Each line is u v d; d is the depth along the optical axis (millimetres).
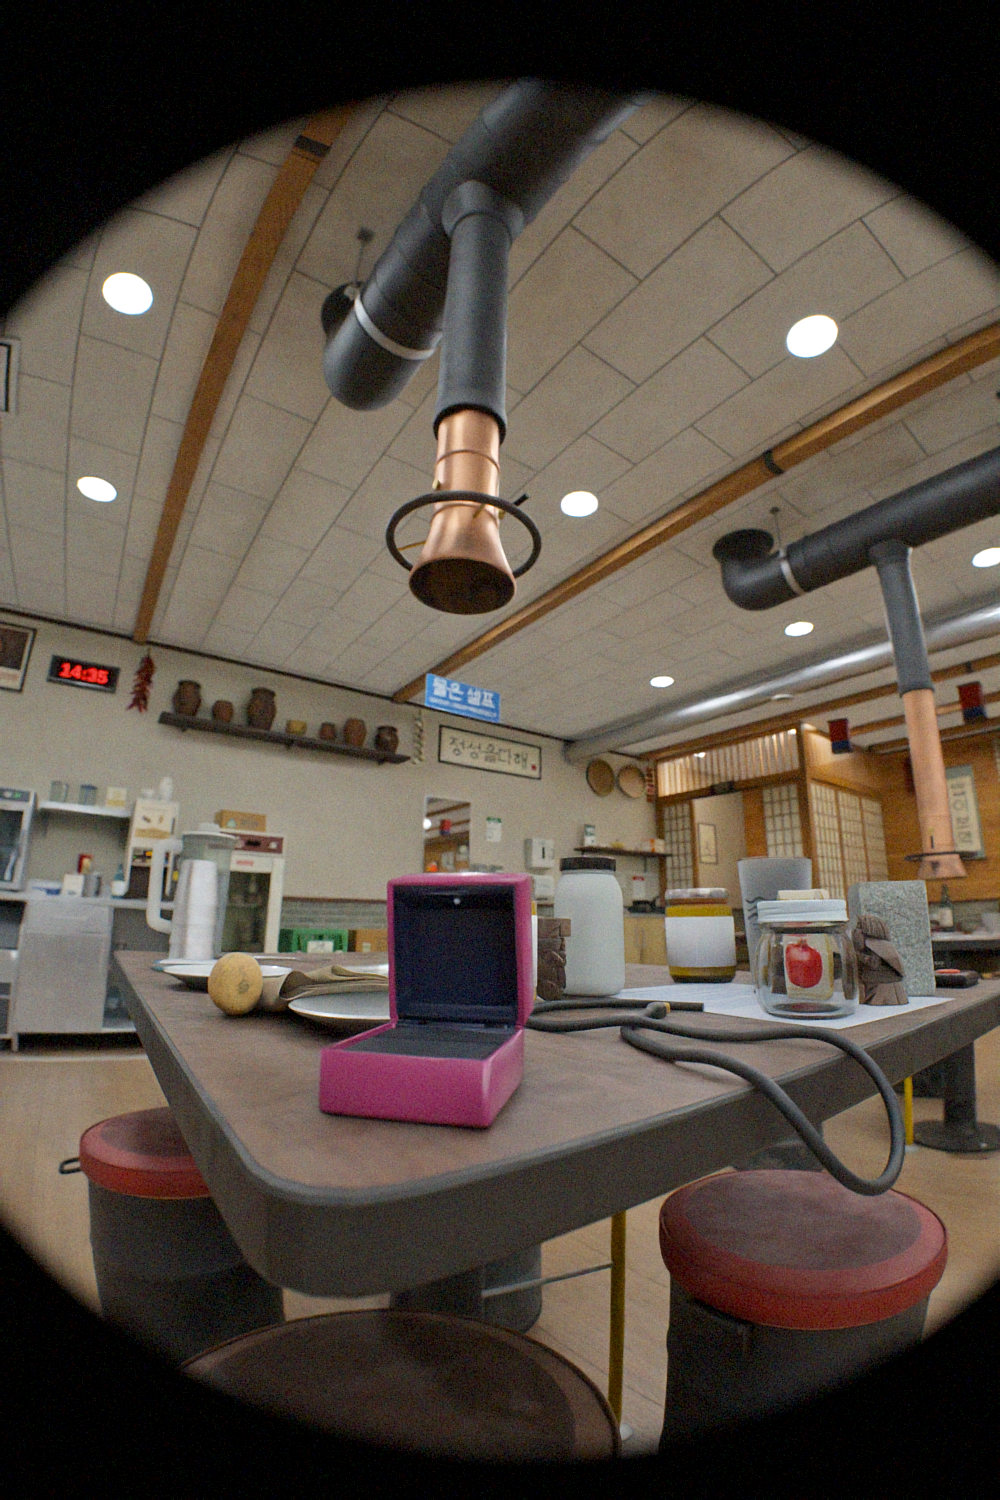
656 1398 816
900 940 559
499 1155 194
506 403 2220
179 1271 727
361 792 4932
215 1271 751
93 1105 2165
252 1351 392
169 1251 731
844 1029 407
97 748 3819
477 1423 331
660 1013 470
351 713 5010
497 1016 299
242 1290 775
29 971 2892
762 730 6139
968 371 1916
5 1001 2804
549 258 1653
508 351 1990
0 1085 2206
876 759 6914
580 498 2754
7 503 2606
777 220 1486
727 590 3027
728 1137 255
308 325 1860
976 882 5848
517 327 1895
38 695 3643
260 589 3531
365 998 487
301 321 1843
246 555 3184
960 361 1805
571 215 1520
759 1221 630
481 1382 379
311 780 4697
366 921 4753
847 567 2576
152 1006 469
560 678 4851
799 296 1726
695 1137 242
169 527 2794
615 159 1352
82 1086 2390
